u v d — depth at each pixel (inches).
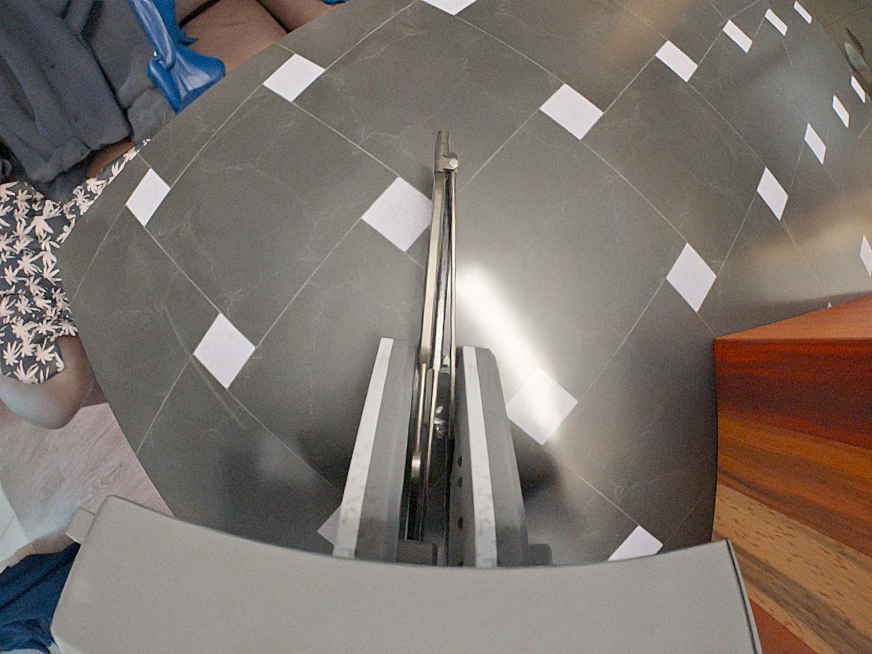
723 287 4.35
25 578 17.98
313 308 4.35
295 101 4.38
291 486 4.34
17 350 12.83
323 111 4.37
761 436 3.39
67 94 12.20
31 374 13.61
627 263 4.36
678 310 4.35
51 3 7.78
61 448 35.85
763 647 2.55
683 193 4.36
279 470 4.34
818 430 2.45
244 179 4.37
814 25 4.42
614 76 4.38
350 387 4.35
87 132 14.59
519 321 4.35
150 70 14.46
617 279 4.36
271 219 4.36
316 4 18.06
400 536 4.33
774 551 2.88
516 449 4.34
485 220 4.36
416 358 4.35
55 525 35.74
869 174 4.38
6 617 13.12
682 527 4.33
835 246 4.36
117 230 4.36
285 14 19.11
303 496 4.34
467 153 4.37
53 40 9.29
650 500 4.33
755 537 3.30
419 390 3.27
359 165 4.37
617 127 4.37
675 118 4.37
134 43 14.85
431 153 4.37
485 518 2.09
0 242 11.92
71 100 12.59
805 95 4.39
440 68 4.38
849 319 2.77
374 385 3.08
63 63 10.69
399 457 2.50
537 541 4.33
